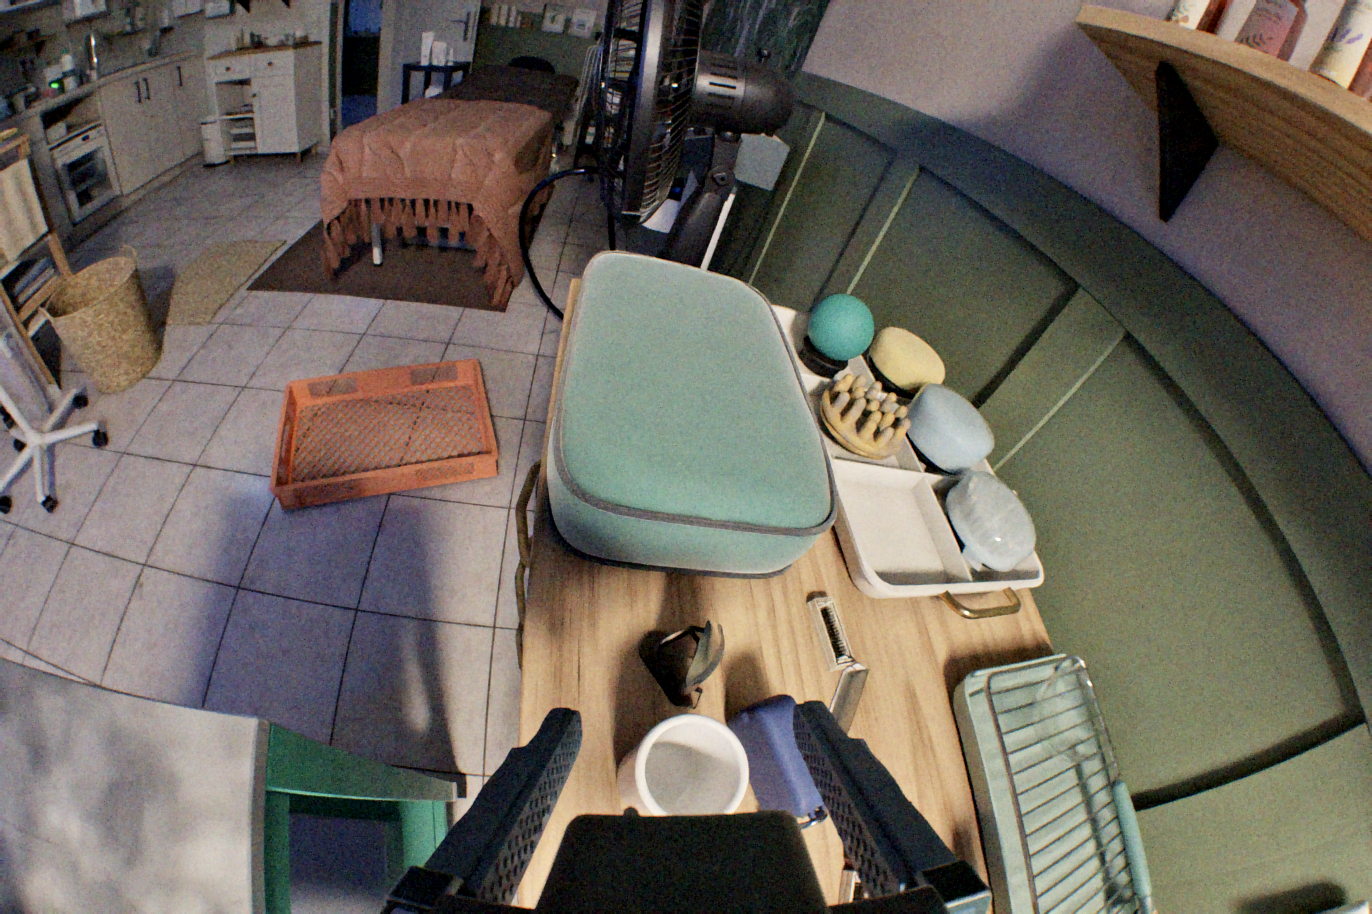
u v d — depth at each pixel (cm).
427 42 171.5
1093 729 27.1
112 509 74.1
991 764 25.3
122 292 79.0
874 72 71.8
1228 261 20.7
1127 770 25.5
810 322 45.7
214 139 188.4
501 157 126.3
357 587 92.7
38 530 58.4
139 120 128.1
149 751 11.4
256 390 113.9
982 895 5.2
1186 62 13.3
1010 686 30.0
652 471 24.0
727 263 151.8
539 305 179.4
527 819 9.5
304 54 171.4
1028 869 17.7
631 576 28.1
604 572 27.8
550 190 264.7
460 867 6.9
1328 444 13.2
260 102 177.7
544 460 31.7
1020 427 44.4
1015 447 45.1
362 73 363.7
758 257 123.7
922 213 62.0
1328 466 13.2
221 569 81.2
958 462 40.5
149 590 69.6
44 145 69.5
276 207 182.6
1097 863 20.7
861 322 42.8
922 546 37.0
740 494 24.9
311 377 123.9
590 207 261.7
